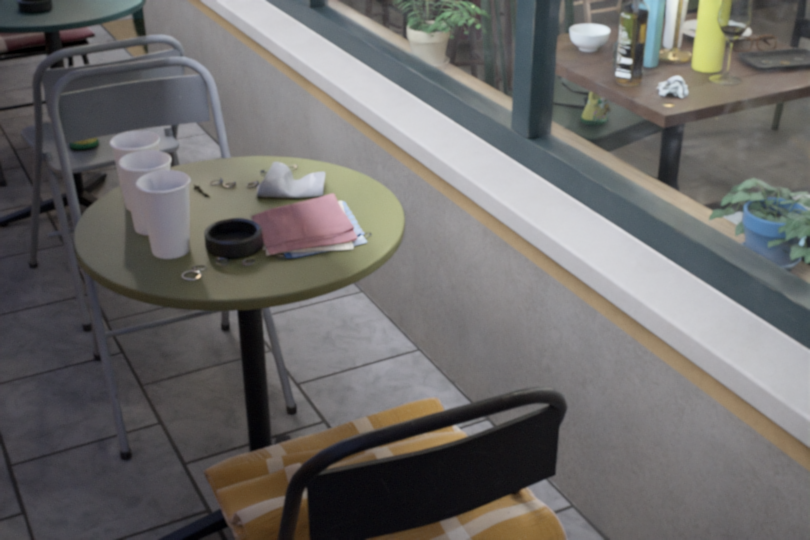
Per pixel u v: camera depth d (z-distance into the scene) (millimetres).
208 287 1775
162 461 2523
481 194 2372
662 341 1973
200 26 4103
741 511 1881
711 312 1898
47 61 2667
